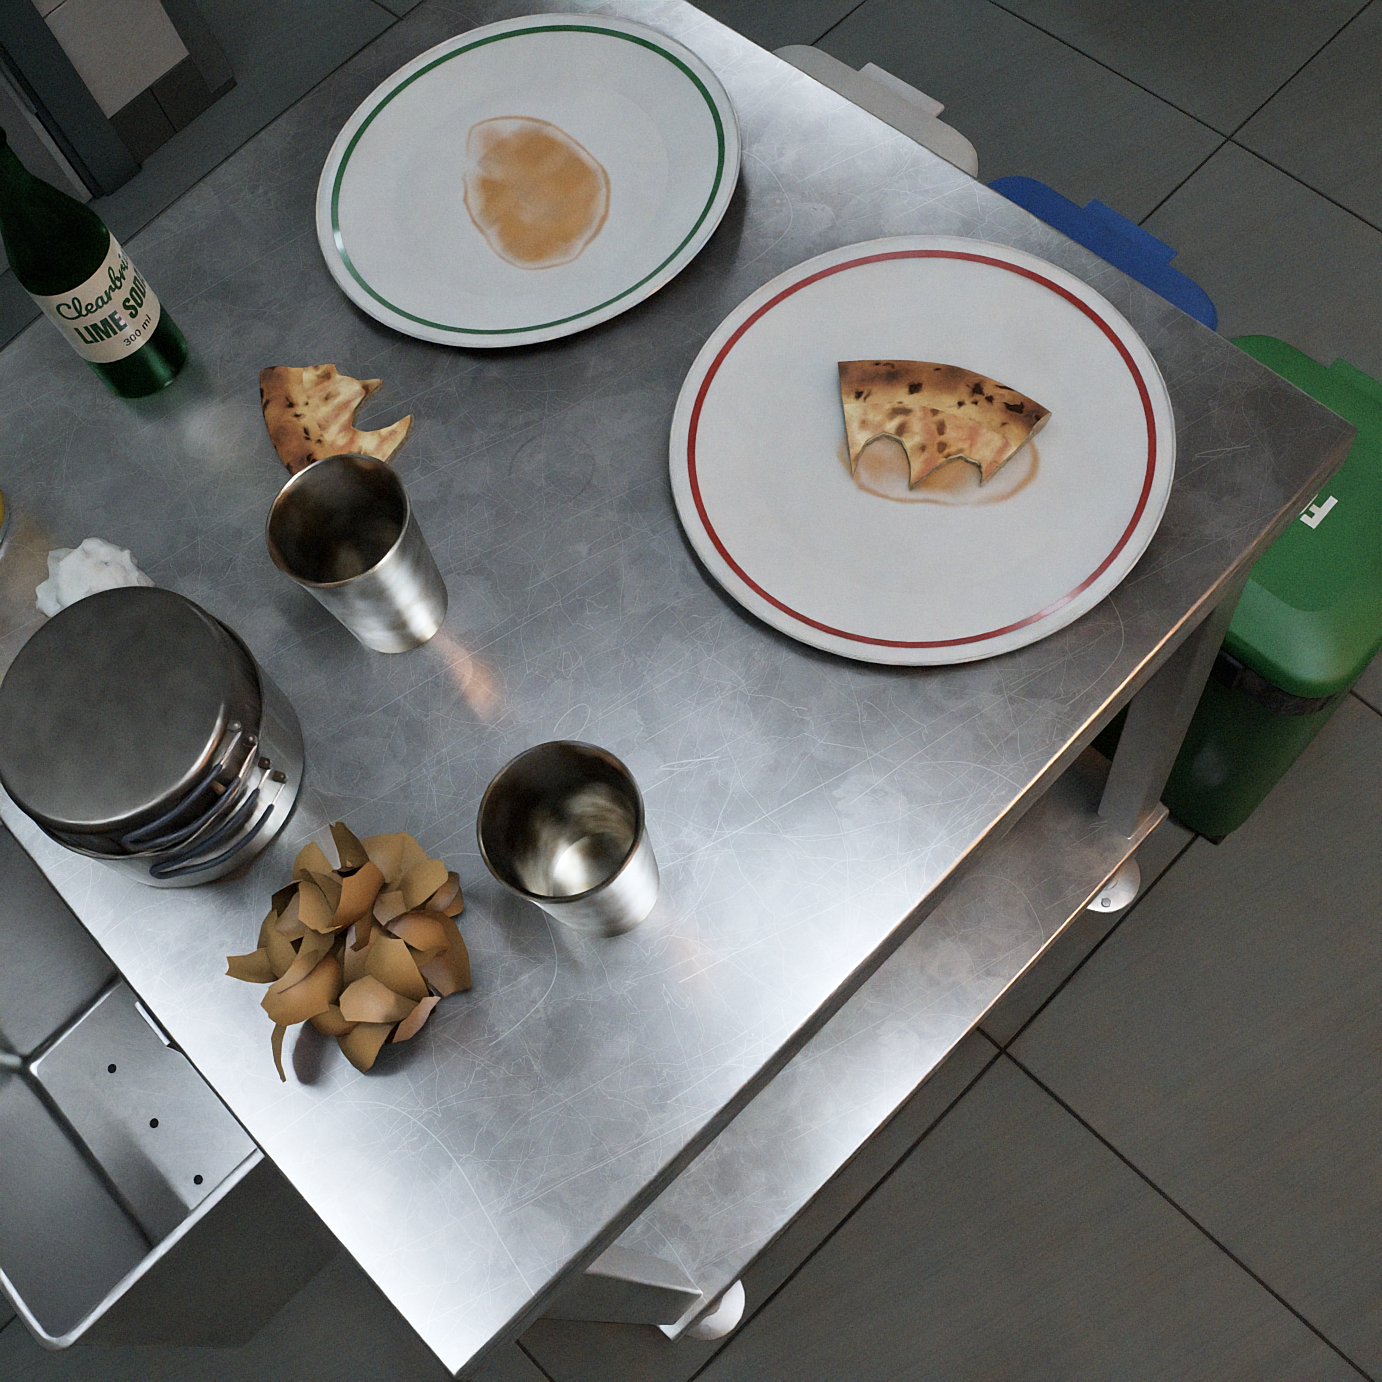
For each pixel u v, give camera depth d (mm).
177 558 904
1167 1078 1531
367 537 847
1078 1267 1472
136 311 898
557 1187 727
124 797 730
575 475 885
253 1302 1033
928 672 805
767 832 783
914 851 768
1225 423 837
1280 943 1567
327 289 969
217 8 2383
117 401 959
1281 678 1182
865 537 836
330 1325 1553
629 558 858
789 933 760
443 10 1058
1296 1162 1479
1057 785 1443
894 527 836
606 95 994
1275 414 835
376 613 800
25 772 744
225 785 756
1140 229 1375
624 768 696
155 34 2134
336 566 844
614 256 938
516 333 909
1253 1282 1441
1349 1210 1453
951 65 2102
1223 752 1393
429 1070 759
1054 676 793
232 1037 780
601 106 991
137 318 901
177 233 1010
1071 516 822
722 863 780
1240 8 2075
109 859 755
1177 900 1601
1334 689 1175
